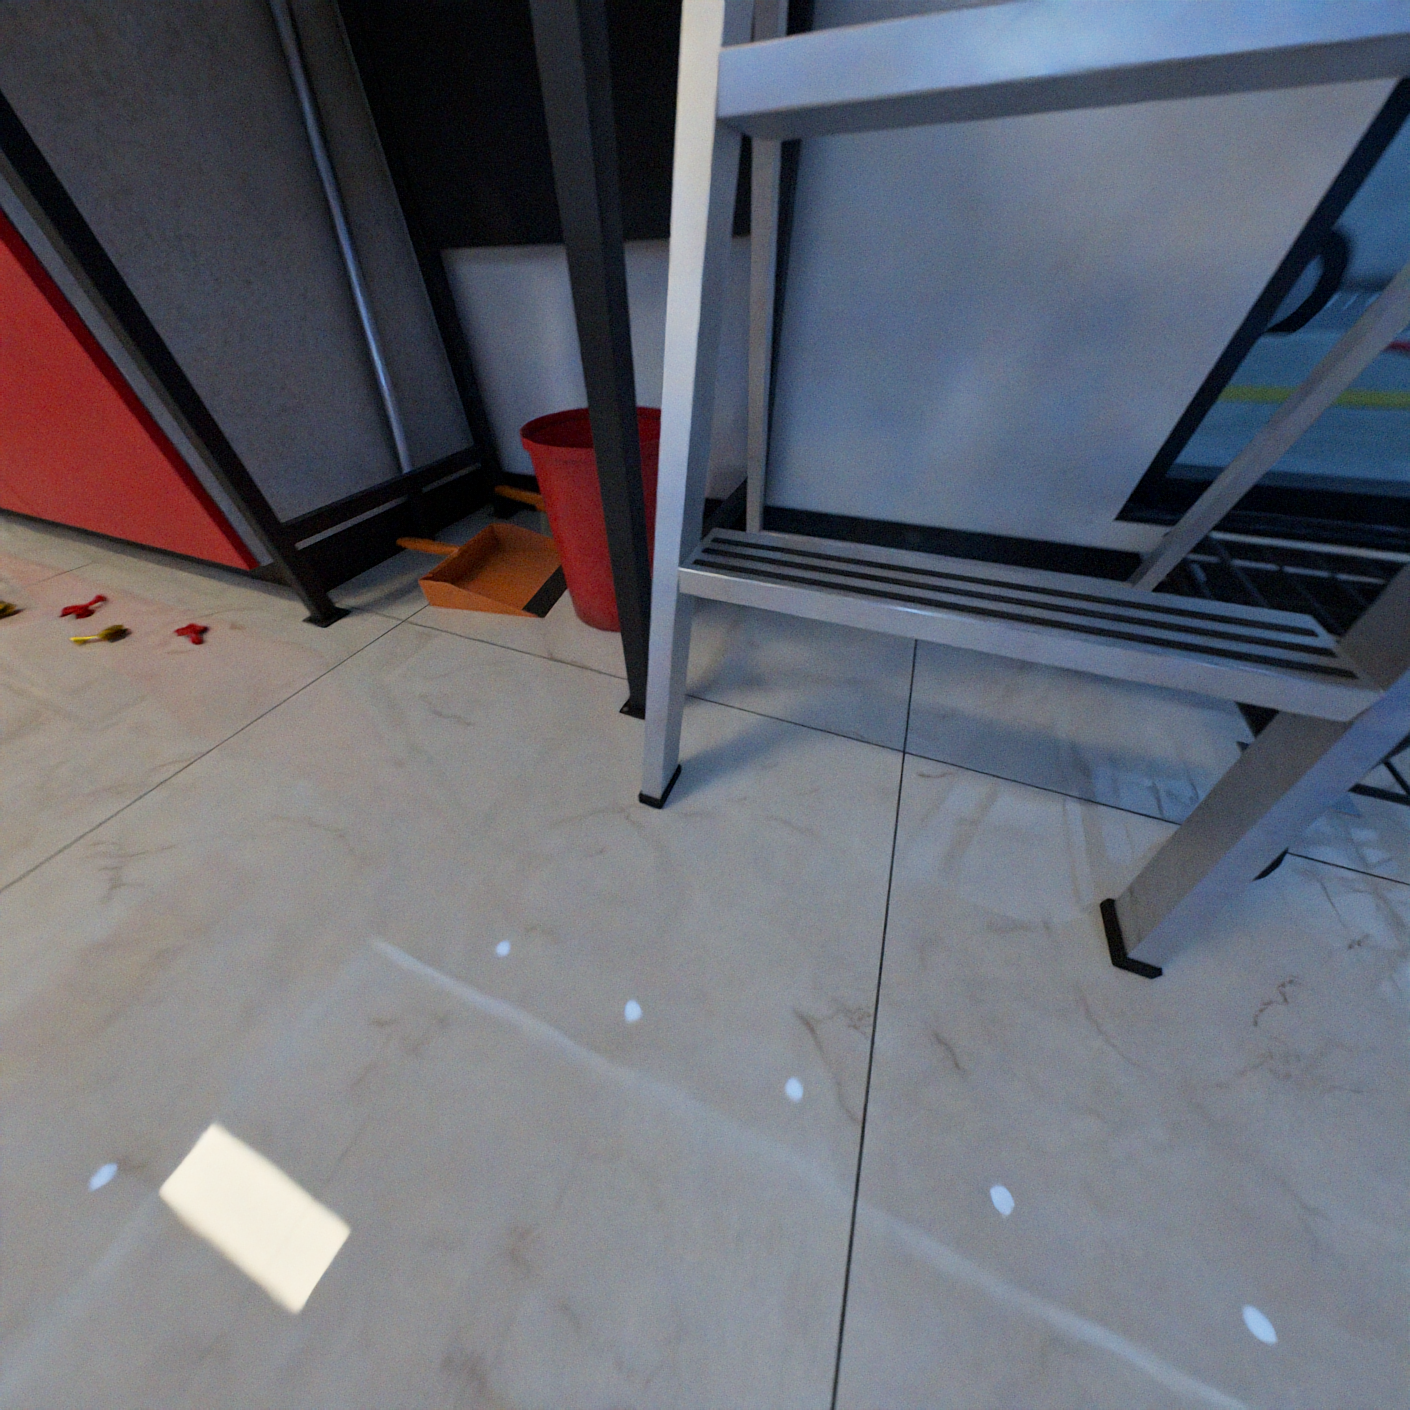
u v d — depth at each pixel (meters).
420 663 0.677
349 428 0.792
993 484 0.713
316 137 0.635
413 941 0.398
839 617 0.332
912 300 0.614
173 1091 0.329
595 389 0.347
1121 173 0.491
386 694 0.629
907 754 0.534
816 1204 0.283
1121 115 0.469
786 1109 0.315
